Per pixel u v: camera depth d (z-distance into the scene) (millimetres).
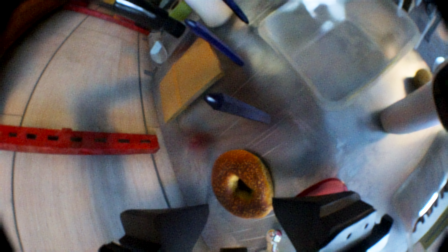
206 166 243
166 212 67
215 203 227
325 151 136
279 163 170
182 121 291
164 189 264
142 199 214
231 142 215
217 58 239
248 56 205
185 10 343
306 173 148
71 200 107
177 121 302
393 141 80
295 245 65
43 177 76
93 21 310
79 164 149
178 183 298
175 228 69
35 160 71
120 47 389
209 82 231
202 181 247
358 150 111
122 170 216
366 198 95
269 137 180
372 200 89
